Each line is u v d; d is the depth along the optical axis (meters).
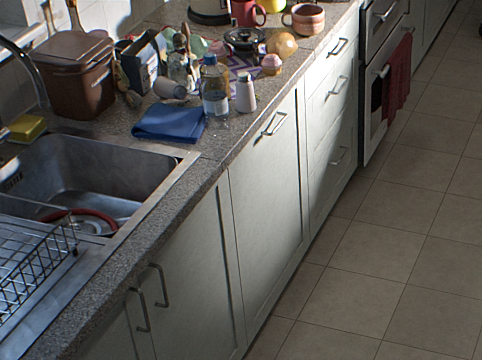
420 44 4.370
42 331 1.663
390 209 3.585
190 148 2.199
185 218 2.027
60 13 2.352
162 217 1.969
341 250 3.358
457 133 4.087
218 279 2.427
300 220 3.051
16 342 1.645
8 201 2.125
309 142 2.937
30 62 1.857
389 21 3.512
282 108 2.629
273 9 2.827
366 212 3.560
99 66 2.195
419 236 3.452
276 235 2.833
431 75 4.531
